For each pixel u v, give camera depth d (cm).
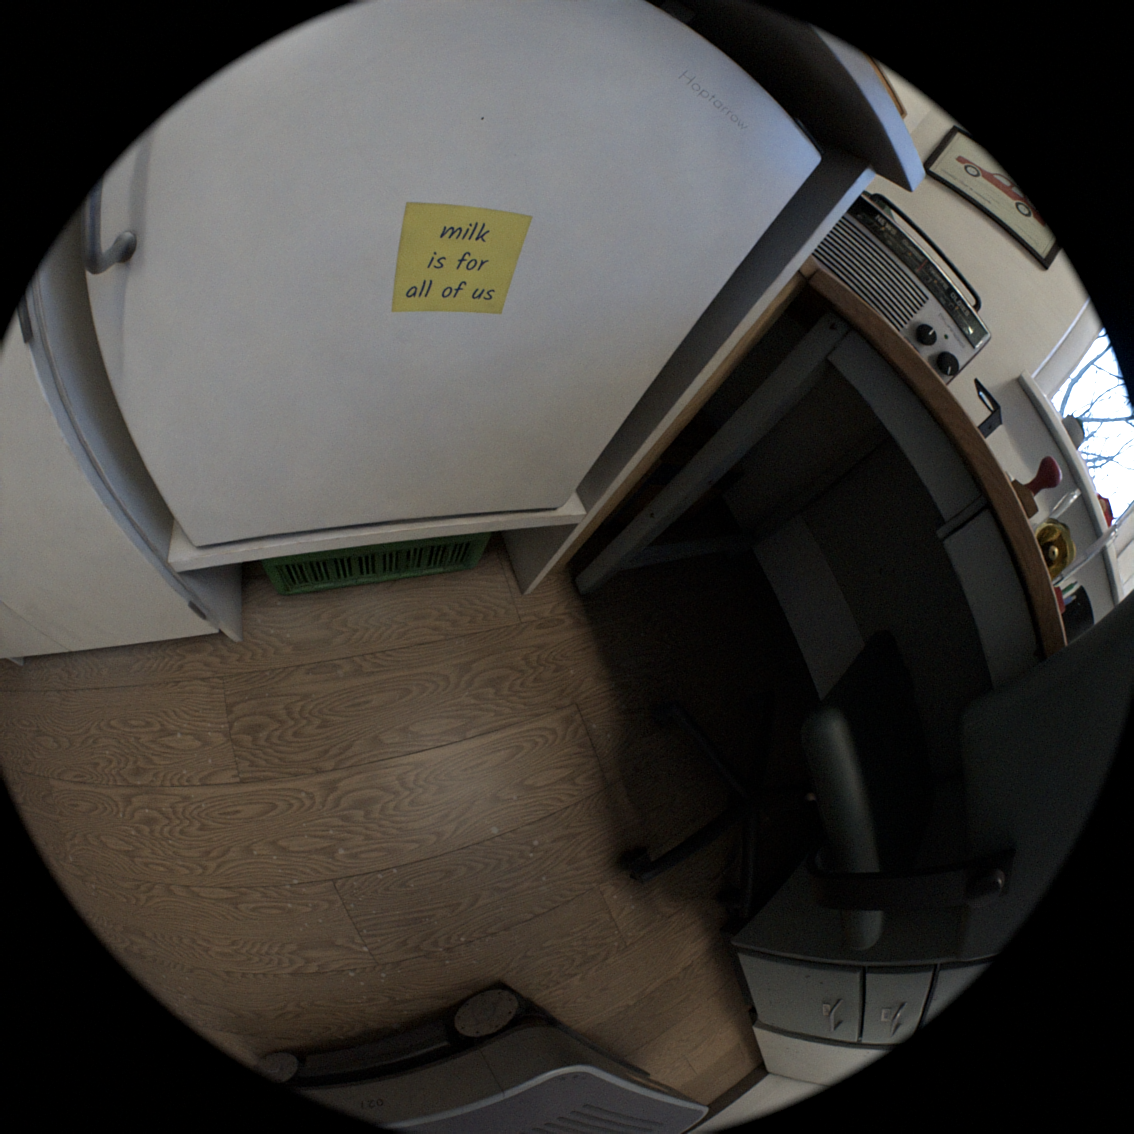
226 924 19.8
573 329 24.5
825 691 88.1
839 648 84.3
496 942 38.5
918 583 59.1
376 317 18.0
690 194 15.0
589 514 53.6
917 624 59.4
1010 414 31.6
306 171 7.6
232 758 37.7
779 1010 23.4
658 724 73.2
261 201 7.7
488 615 70.8
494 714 61.5
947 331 20.9
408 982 28.2
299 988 18.3
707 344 31.2
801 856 61.7
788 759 82.2
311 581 55.1
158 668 36.4
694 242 18.9
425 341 21.3
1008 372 28.3
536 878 48.0
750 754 78.2
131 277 5.4
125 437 15.5
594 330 25.2
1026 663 12.1
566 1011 31.5
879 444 63.3
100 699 25.7
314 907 30.7
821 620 89.5
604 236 17.6
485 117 8.5
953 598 50.5
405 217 12.8
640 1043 26.8
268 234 9.7
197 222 6.1
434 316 19.8
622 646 79.6
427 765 52.4
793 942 32.5
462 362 24.1
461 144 9.7
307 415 22.0
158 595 25.6
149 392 12.1
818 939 29.3
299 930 26.6
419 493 36.0
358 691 53.7
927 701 55.1
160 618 28.8
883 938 18.6
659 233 17.9
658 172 13.3
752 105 7.3
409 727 54.4
